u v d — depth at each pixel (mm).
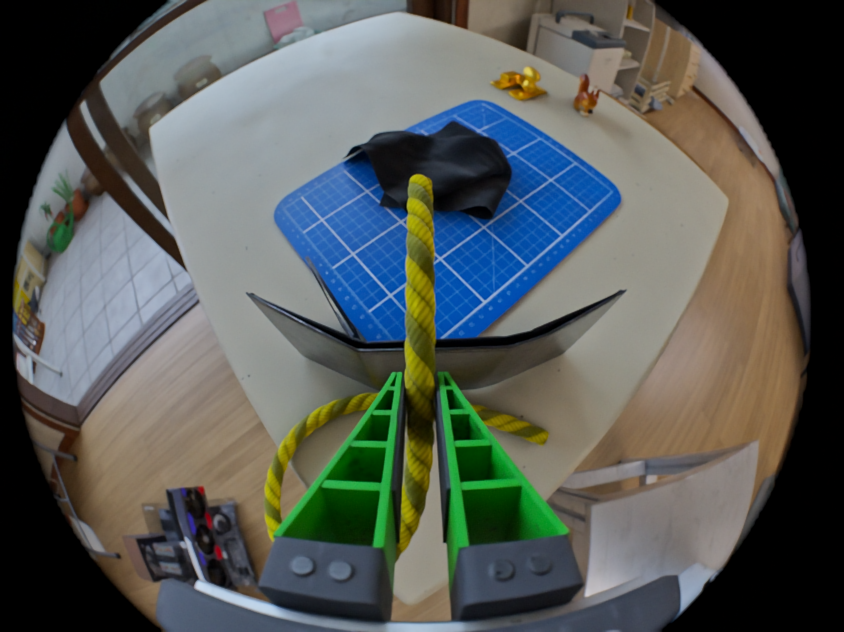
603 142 315
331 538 70
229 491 728
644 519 268
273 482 180
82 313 977
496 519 69
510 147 303
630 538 261
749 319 847
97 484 689
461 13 692
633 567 243
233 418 809
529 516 61
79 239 1184
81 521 552
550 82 373
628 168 298
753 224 1056
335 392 216
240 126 352
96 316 965
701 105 1629
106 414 803
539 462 192
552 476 188
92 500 654
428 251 118
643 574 235
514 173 287
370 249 257
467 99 346
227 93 406
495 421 195
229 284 254
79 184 1189
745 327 836
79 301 1006
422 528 180
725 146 1364
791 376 700
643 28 698
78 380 852
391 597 55
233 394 836
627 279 242
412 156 290
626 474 588
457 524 55
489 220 265
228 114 372
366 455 81
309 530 60
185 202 301
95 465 720
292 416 210
